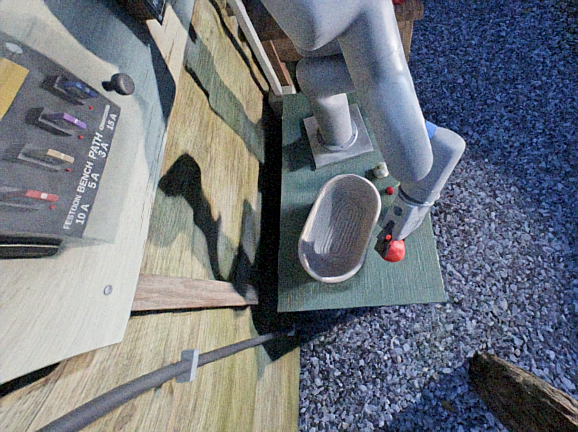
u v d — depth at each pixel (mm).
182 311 525
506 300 1244
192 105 607
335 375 1207
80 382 361
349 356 1233
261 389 815
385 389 1172
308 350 1255
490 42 1790
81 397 364
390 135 436
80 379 361
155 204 479
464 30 1840
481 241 1345
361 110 965
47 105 278
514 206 1411
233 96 812
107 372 384
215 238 648
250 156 894
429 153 463
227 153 741
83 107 306
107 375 384
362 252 700
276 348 936
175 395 494
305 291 765
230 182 736
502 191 1421
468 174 1479
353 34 392
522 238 1330
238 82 853
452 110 1632
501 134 1538
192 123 600
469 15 1884
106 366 383
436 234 1382
